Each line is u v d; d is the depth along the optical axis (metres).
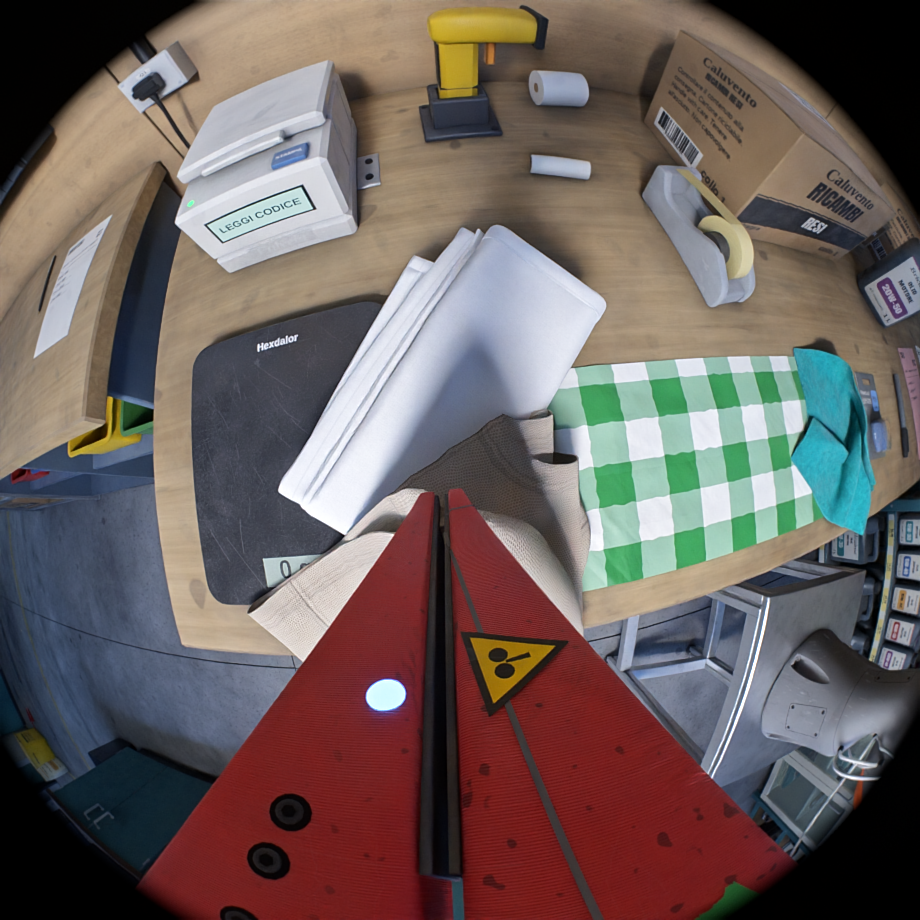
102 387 0.288
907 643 0.331
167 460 0.298
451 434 0.229
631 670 0.928
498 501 0.227
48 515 1.242
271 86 0.193
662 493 0.271
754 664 0.397
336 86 0.216
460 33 0.164
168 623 1.152
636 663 1.055
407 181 0.305
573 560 0.256
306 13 0.143
